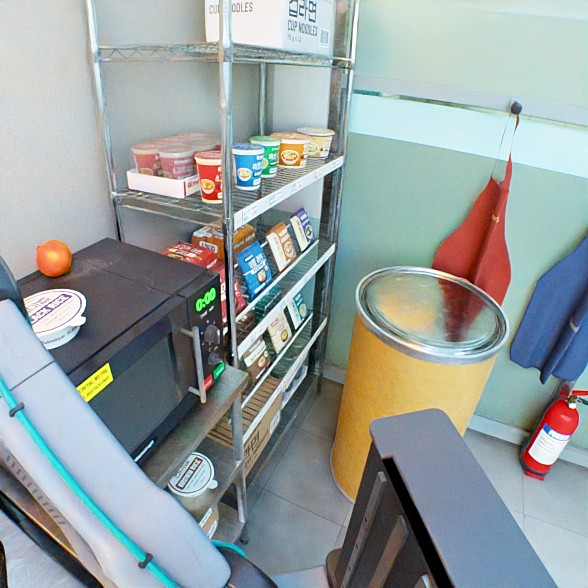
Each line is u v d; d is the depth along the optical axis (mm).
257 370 1509
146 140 1140
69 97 863
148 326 686
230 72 724
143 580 272
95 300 742
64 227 953
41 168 849
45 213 891
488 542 277
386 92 1500
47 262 766
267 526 1541
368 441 1437
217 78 1366
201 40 1227
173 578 288
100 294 762
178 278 833
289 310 1785
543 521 1564
